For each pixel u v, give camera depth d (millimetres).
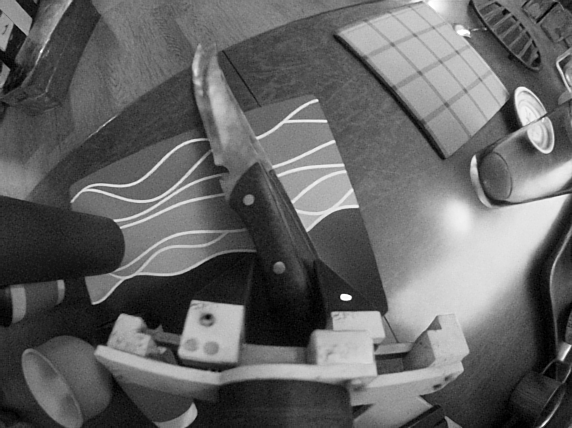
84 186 229
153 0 1190
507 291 224
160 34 1148
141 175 231
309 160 234
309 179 232
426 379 88
